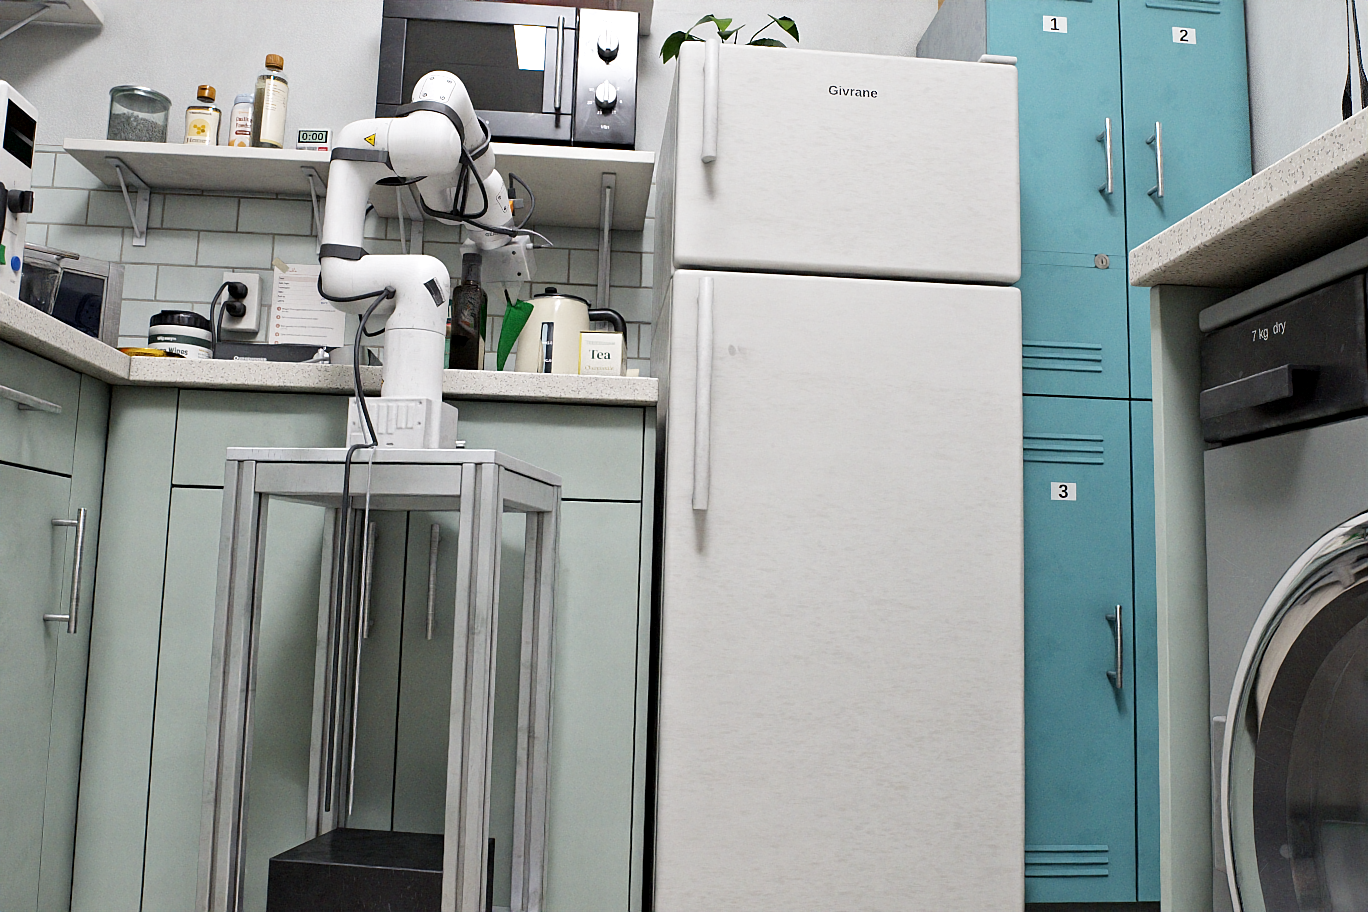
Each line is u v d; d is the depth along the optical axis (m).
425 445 1.419
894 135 1.769
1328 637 0.757
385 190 2.168
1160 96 2.038
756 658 1.653
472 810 1.269
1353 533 0.711
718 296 1.712
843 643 1.668
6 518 1.384
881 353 1.725
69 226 2.271
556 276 2.354
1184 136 2.033
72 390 1.553
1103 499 1.938
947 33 2.265
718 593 1.659
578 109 2.002
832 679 1.660
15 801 1.426
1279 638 0.786
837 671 1.662
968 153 1.777
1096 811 1.873
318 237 2.311
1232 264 0.942
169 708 1.634
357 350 1.389
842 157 1.757
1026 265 1.975
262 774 1.635
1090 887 1.857
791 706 1.649
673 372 1.694
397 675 1.670
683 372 1.693
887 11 2.495
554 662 1.587
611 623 1.708
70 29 2.319
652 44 2.434
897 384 1.722
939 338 1.737
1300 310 0.840
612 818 1.675
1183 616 0.972
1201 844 0.950
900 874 1.636
